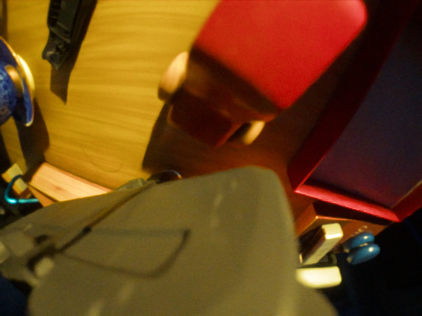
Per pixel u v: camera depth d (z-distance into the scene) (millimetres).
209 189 56
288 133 114
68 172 193
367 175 122
